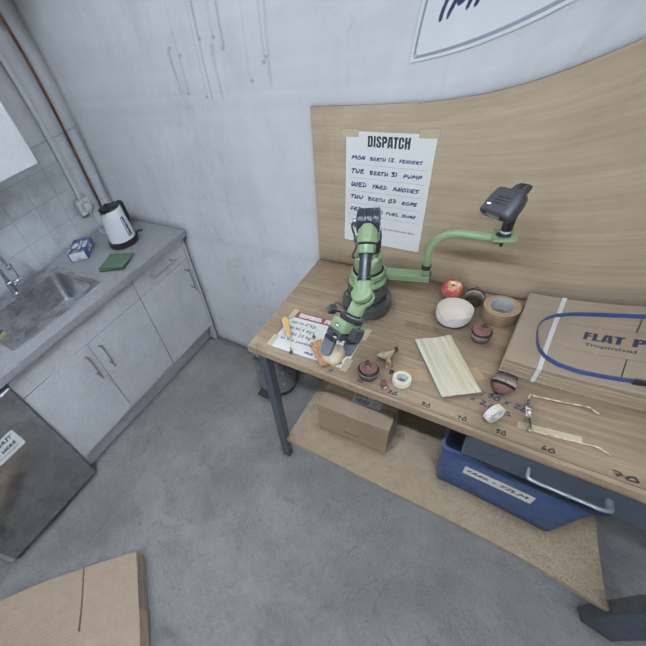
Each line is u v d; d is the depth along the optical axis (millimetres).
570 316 1160
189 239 2229
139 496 2078
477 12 971
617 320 1124
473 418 1055
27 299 2064
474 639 1433
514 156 1067
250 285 2186
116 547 1909
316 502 1864
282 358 1354
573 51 952
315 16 1128
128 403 2294
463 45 1002
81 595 1684
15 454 1746
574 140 1007
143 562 1810
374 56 1104
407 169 1247
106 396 2138
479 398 1093
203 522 1909
